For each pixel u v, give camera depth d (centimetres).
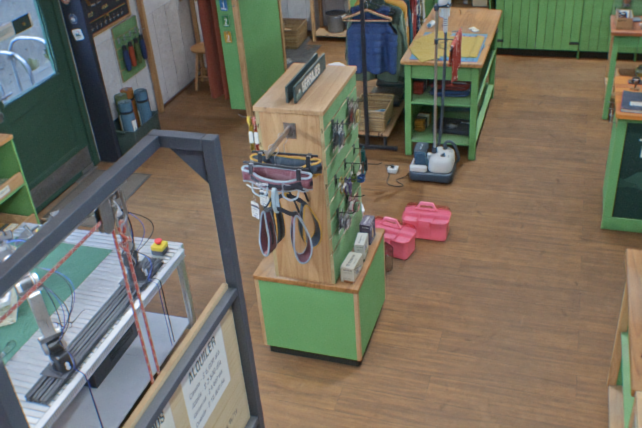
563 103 695.7
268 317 414.0
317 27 922.2
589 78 742.1
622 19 614.3
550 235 512.4
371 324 425.1
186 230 551.1
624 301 348.3
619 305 444.7
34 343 334.8
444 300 460.2
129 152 206.4
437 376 405.0
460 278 478.1
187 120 723.1
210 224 555.9
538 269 480.5
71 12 585.7
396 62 624.1
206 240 537.5
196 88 784.9
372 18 605.3
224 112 733.4
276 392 403.2
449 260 495.7
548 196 556.2
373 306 425.0
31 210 524.5
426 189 577.7
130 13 676.6
